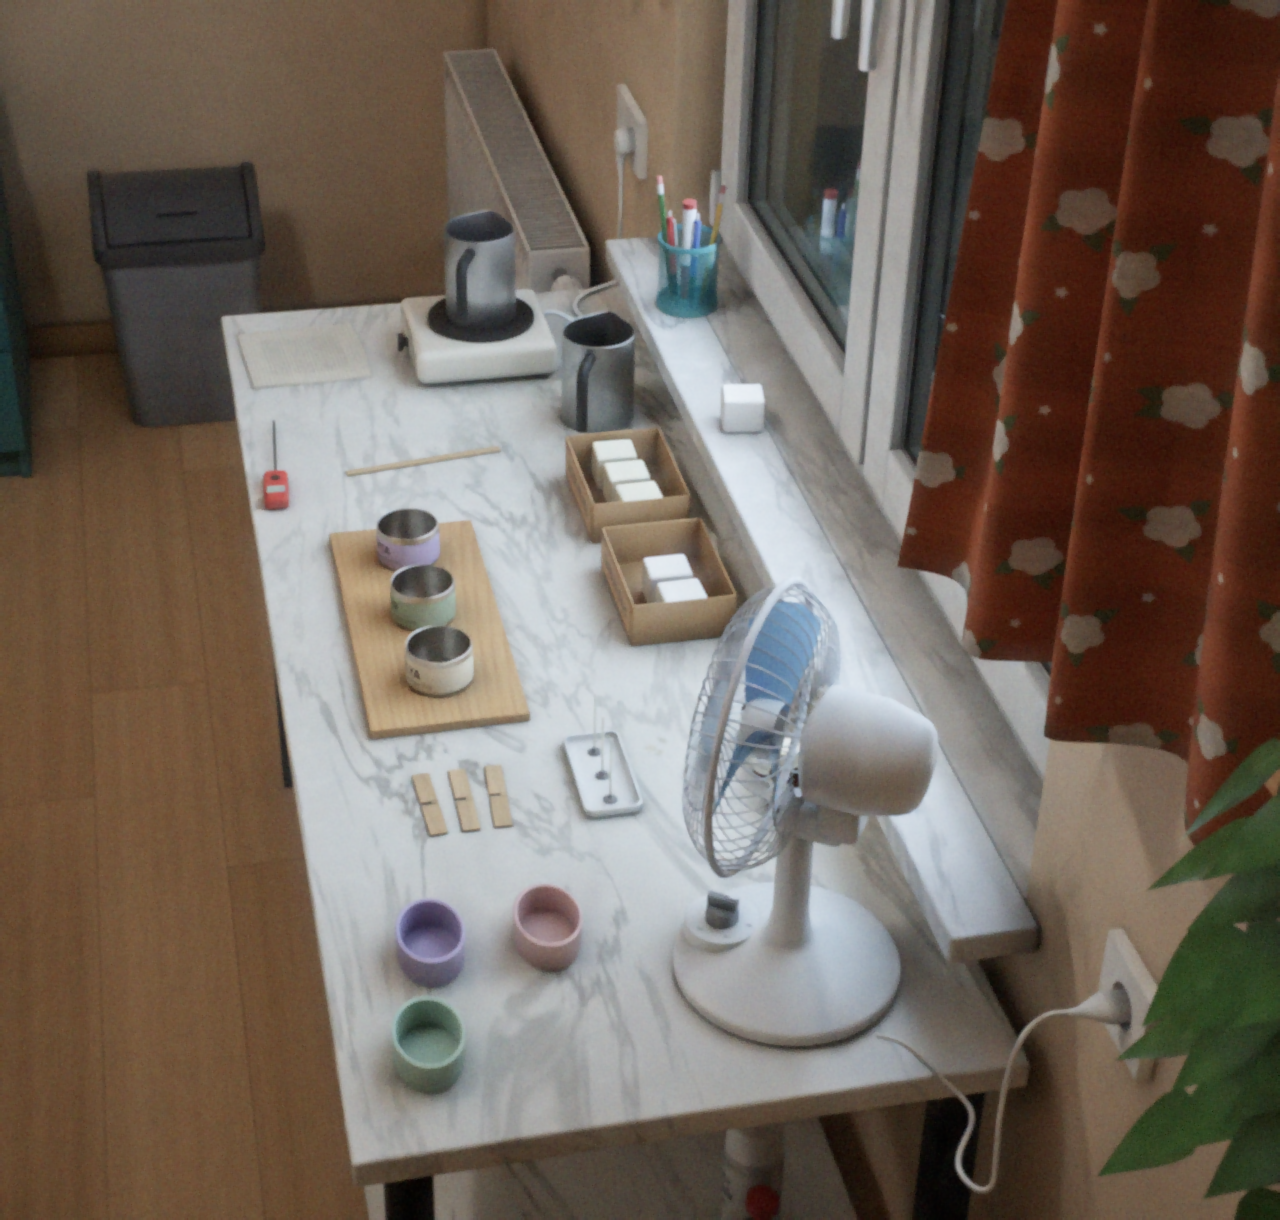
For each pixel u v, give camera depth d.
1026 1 1.545
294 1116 3.026
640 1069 2.000
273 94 4.587
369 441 2.911
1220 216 1.398
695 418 2.768
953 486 1.758
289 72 4.569
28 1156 2.964
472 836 2.260
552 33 3.886
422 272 4.871
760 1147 2.376
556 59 3.875
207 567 4.129
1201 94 1.360
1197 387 1.463
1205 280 1.422
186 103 4.560
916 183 2.317
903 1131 2.505
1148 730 1.614
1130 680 1.594
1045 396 1.580
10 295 4.363
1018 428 1.597
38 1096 3.050
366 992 2.074
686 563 2.595
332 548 2.678
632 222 3.405
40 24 4.416
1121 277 1.427
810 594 1.957
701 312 2.991
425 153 4.724
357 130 4.666
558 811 2.295
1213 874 1.024
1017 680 2.169
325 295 4.852
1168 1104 1.196
